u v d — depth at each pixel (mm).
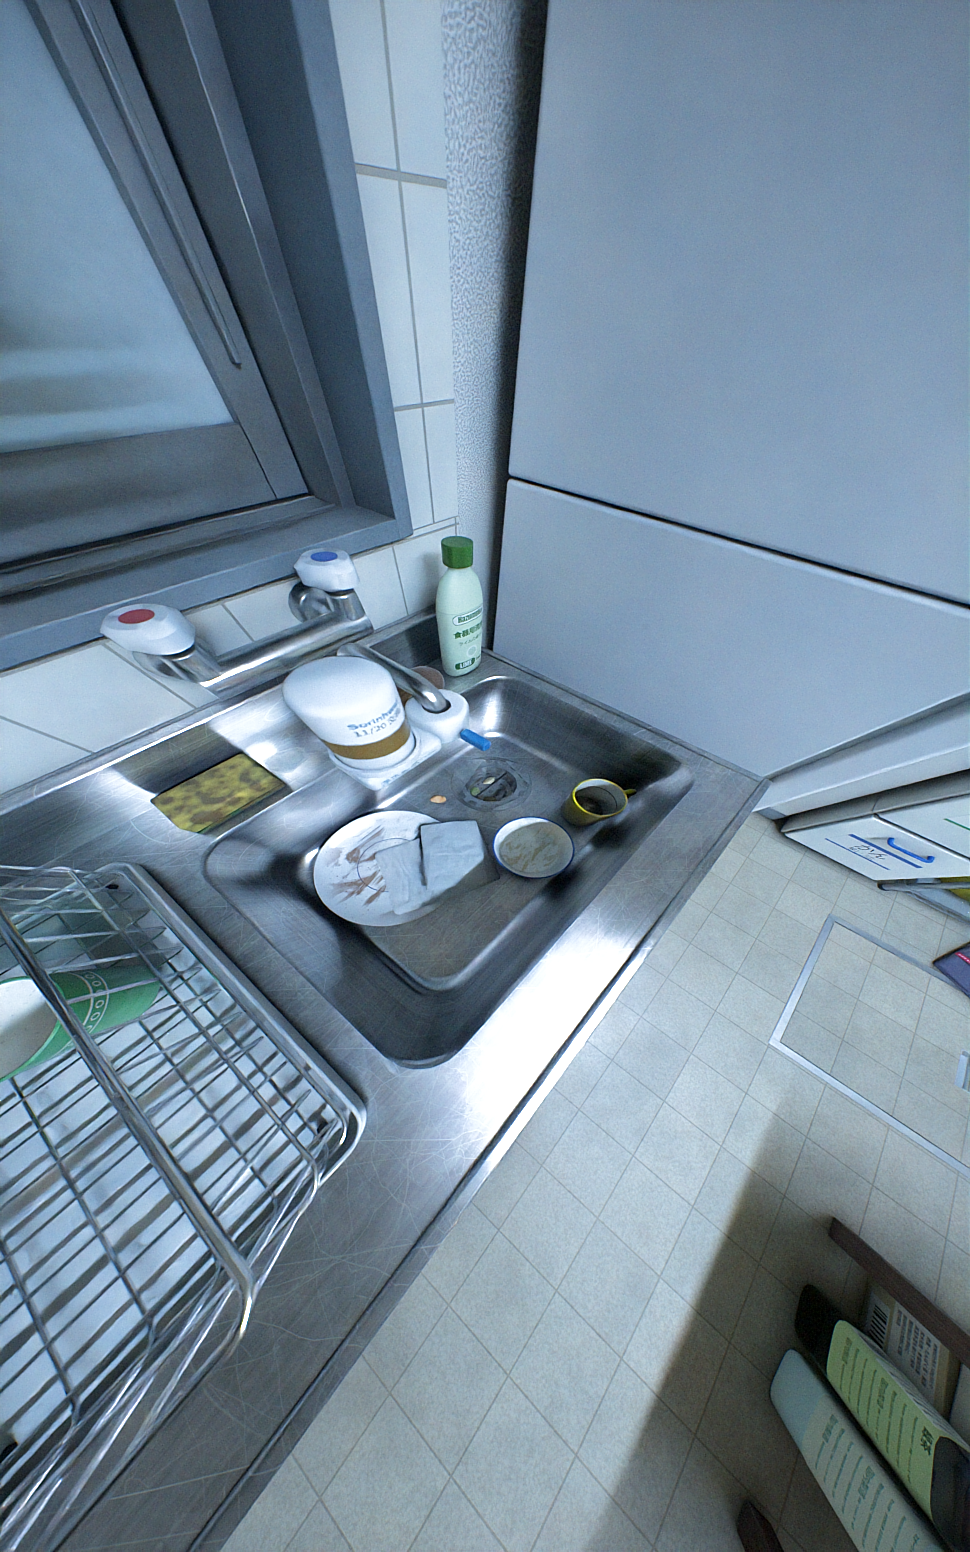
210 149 181
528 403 300
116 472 259
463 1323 636
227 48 160
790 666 346
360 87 167
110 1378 186
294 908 404
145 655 275
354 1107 240
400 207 202
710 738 482
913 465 213
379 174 189
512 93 200
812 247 179
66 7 154
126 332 225
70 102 171
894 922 1069
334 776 423
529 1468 562
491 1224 703
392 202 199
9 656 223
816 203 170
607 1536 534
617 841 457
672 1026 899
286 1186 227
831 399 211
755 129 165
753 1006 931
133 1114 159
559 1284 665
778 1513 549
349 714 134
